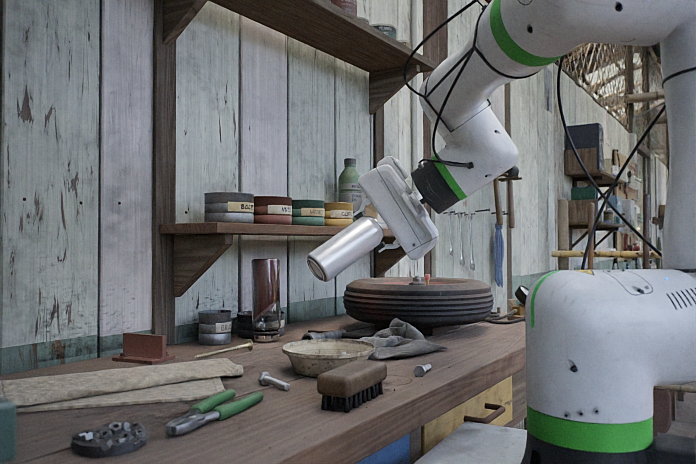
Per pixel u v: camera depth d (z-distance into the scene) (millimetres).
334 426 675
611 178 4176
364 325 1500
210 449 600
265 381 863
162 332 1208
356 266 1834
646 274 688
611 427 630
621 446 630
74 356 1063
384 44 1618
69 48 1063
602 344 632
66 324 1051
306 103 1636
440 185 1130
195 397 787
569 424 644
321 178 1689
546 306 665
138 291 1177
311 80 1657
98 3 1113
